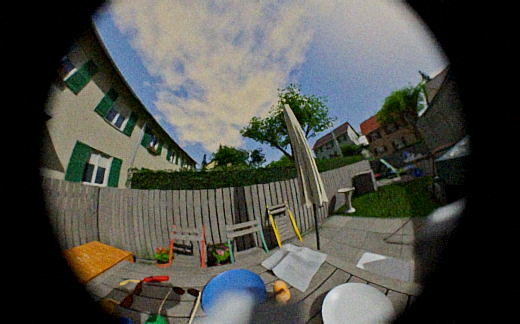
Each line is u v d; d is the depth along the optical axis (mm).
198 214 1098
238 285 215
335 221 1447
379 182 2229
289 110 1116
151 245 655
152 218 824
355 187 2530
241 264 359
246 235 1175
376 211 989
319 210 1699
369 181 1999
